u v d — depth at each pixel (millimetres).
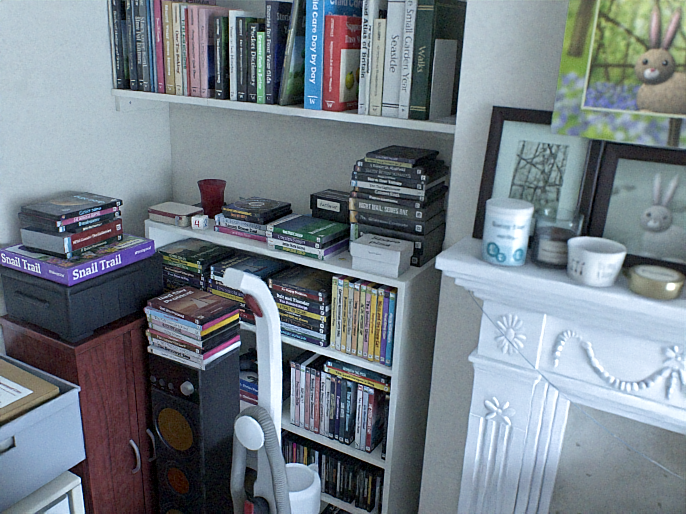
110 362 1577
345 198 1623
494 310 1196
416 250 1472
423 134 1553
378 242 1443
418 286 1463
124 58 1757
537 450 1249
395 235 1488
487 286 1101
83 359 1502
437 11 1282
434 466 1455
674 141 985
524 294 1070
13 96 1544
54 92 1637
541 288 1017
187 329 1520
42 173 1654
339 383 1580
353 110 1482
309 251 1510
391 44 1333
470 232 1259
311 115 1468
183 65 1643
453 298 1317
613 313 984
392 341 1466
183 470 1662
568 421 1238
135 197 1943
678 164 1022
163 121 1979
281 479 1275
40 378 1420
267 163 1846
